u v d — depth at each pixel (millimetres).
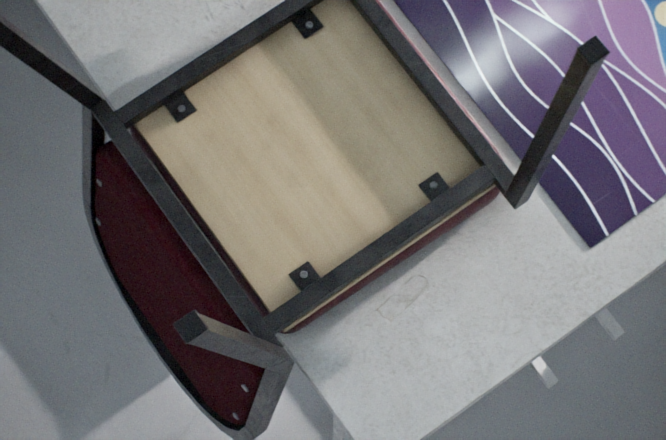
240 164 1979
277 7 2016
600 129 2052
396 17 2098
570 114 1695
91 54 2080
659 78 2073
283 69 2016
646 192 2027
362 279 1956
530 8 2100
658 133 2051
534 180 1881
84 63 2076
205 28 2092
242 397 2119
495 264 2001
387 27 2009
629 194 2026
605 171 2035
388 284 1993
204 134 1990
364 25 2034
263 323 1898
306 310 1912
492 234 2013
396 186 1972
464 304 1986
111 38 2087
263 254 1946
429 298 1988
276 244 1950
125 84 2068
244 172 1976
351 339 1972
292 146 1986
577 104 1675
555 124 1715
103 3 2101
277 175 1975
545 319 1981
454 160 1982
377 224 1958
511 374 1964
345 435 2154
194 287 2035
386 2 2104
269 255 1946
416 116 1999
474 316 1982
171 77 1988
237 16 2097
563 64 2077
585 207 2021
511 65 2076
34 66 1779
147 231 2077
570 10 2100
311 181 1973
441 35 2088
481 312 1983
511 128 2051
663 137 2049
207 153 1983
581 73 1591
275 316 1901
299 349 1968
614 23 2095
